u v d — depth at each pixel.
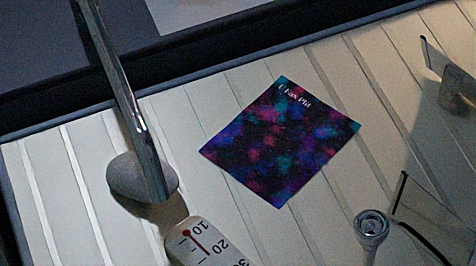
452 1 1.092
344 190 0.950
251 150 0.983
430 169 0.958
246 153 0.982
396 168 0.962
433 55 0.994
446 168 0.958
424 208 0.889
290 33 1.112
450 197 0.938
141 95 1.033
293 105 1.014
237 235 0.927
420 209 0.893
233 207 0.946
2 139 1.008
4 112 1.041
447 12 1.082
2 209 1.065
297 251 0.913
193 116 1.015
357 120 1.000
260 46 1.110
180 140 0.998
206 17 1.063
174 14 1.069
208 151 0.985
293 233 0.925
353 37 1.068
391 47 1.056
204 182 0.965
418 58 1.045
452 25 1.070
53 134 1.012
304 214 0.937
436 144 0.976
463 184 0.946
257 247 0.917
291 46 1.062
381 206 0.937
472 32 1.063
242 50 1.104
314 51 1.059
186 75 1.045
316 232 0.924
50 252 0.926
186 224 0.914
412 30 1.069
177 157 0.985
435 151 0.971
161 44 1.046
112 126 1.012
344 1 1.106
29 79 1.026
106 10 1.079
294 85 1.029
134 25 1.063
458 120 0.992
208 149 0.987
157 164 0.863
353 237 0.918
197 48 1.076
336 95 1.019
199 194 0.957
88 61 1.036
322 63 1.048
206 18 1.062
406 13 1.085
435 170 0.958
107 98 1.082
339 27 1.073
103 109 1.026
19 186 0.975
